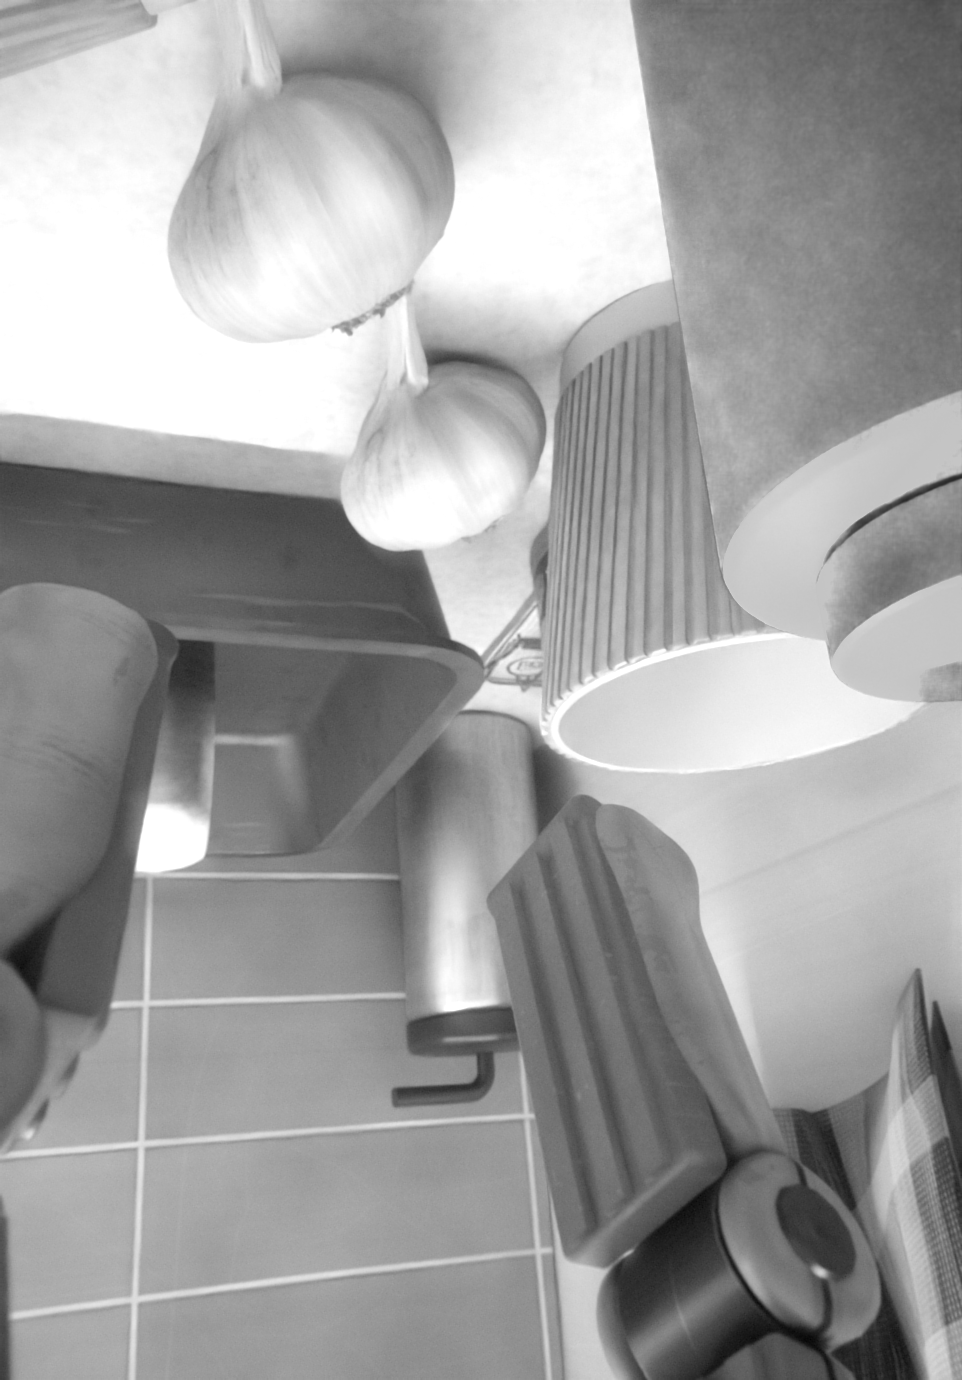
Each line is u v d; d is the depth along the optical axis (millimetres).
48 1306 526
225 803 591
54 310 304
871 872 401
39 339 314
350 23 235
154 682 82
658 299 307
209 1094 579
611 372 305
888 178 105
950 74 106
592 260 301
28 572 343
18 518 351
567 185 277
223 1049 589
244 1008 599
